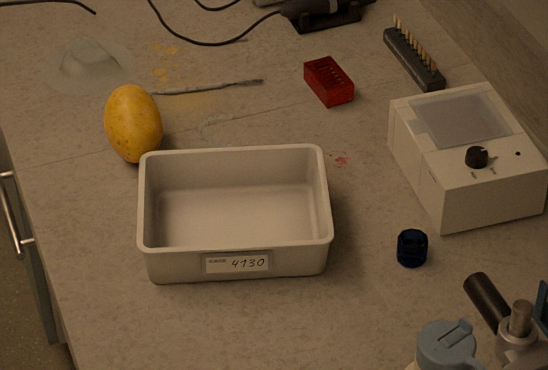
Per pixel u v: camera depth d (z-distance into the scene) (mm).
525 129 1404
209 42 1549
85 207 1312
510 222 1284
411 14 1591
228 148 1294
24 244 1376
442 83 1450
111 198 1323
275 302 1201
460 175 1235
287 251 1192
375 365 1137
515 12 1404
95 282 1226
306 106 1443
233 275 1214
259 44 1544
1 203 1427
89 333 1173
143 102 1341
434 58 1515
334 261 1244
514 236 1268
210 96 1461
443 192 1223
